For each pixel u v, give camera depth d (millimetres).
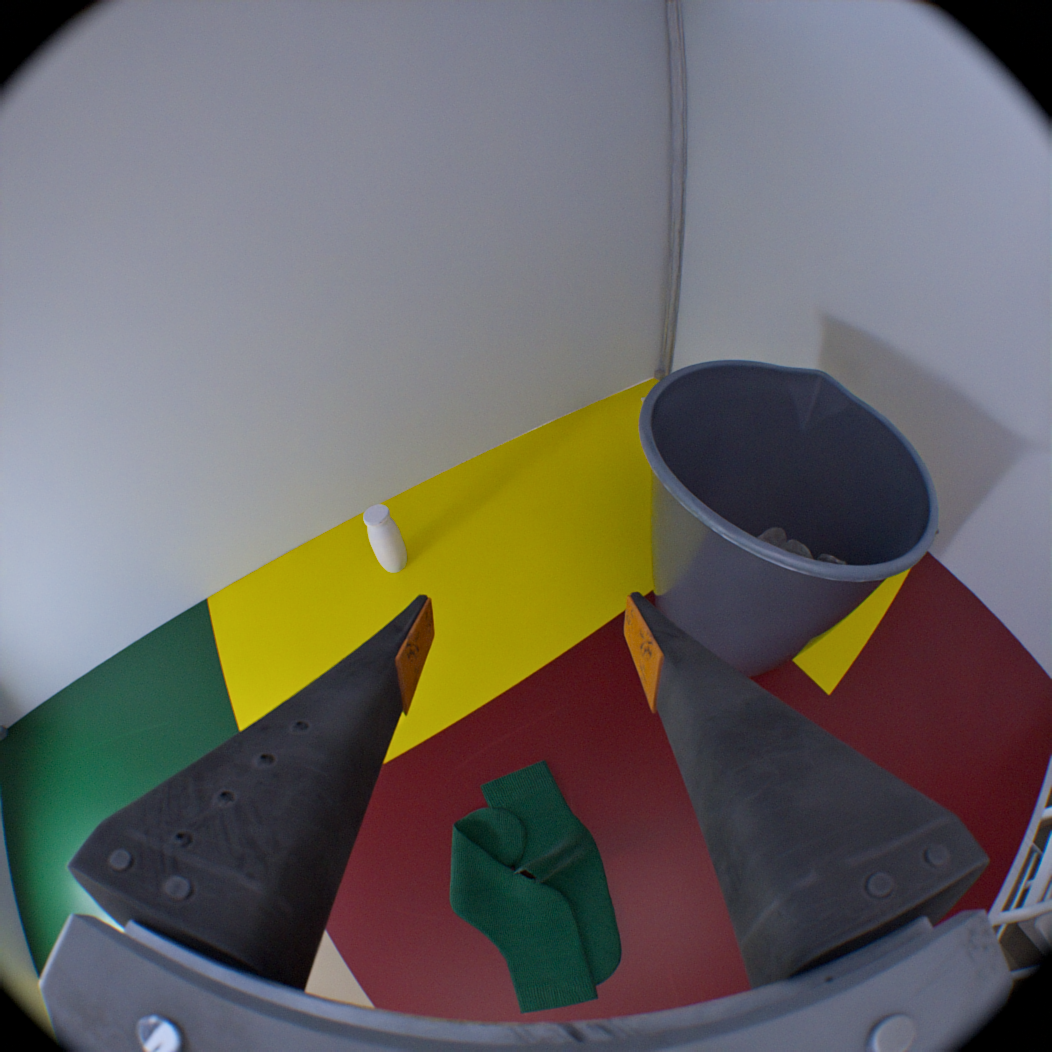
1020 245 226
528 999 286
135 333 379
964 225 292
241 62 241
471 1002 287
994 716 375
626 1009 269
